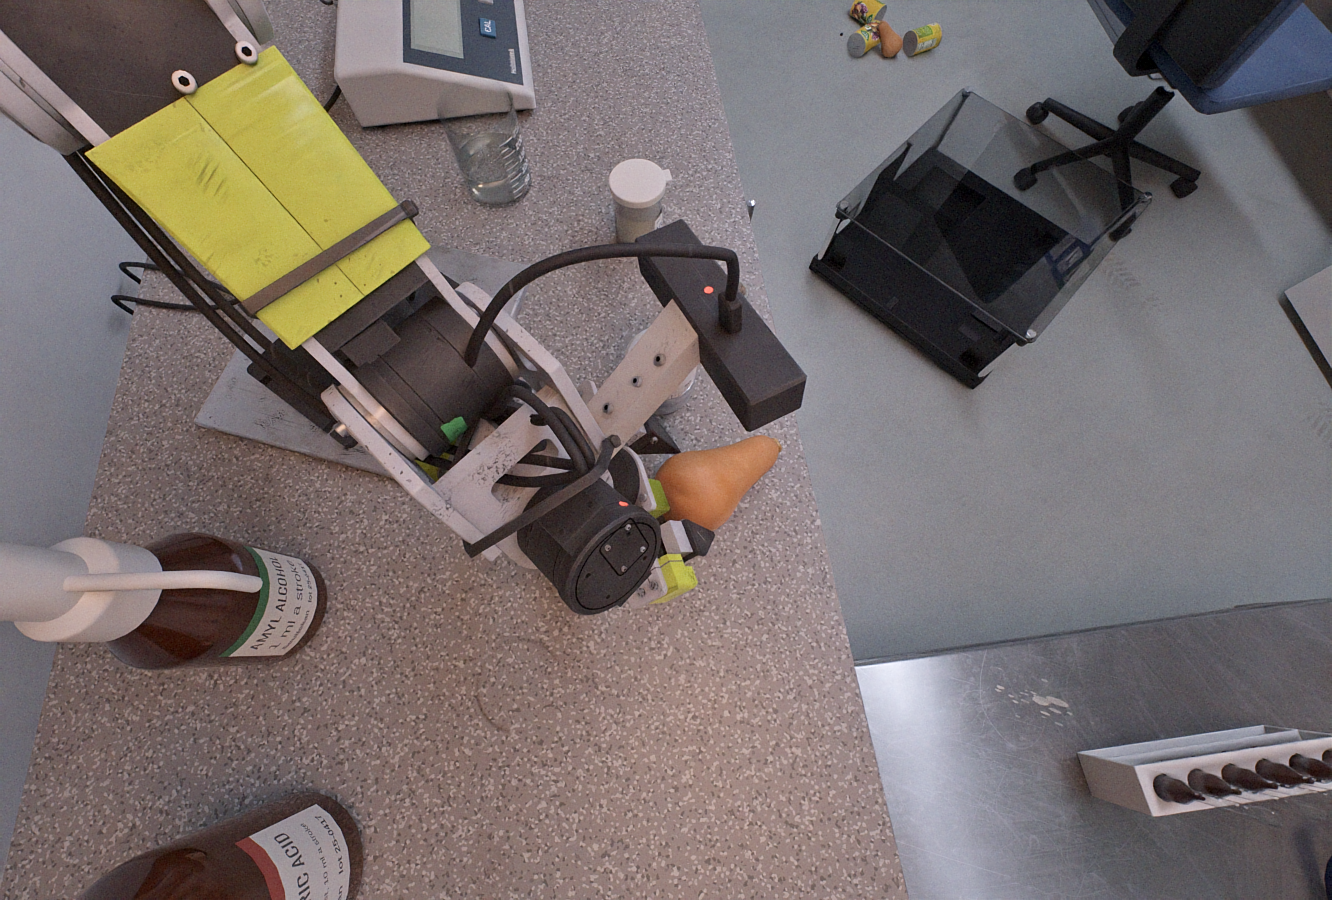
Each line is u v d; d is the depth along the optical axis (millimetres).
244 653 372
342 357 452
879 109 1892
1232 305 1623
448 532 470
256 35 188
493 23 628
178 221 181
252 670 432
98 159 169
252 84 183
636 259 568
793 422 506
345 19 587
